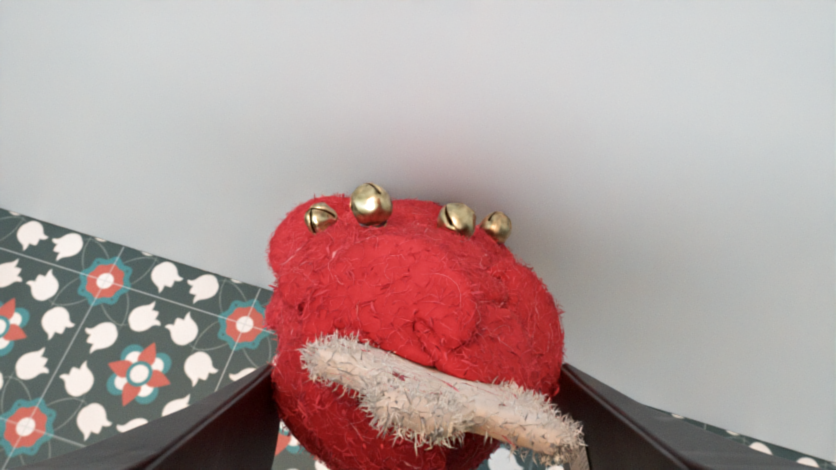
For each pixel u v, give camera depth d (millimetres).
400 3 158
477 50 164
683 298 245
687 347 282
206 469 102
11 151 315
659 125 169
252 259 347
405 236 120
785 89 147
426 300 109
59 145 292
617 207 206
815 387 279
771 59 141
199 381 362
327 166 238
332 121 211
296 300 129
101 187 321
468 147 202
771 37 136
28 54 231
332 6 166
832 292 212
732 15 134
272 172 254
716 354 279
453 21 158
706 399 329
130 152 276
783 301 226
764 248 202
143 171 290
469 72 172
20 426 349
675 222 204
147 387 359
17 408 352
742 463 82
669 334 276
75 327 372
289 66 193
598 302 269
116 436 94
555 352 144
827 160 162
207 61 203
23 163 324
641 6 139
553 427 89
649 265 231
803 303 223
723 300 237
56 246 392
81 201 347
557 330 147
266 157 245
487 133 193
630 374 330
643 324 275
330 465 137
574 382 131
